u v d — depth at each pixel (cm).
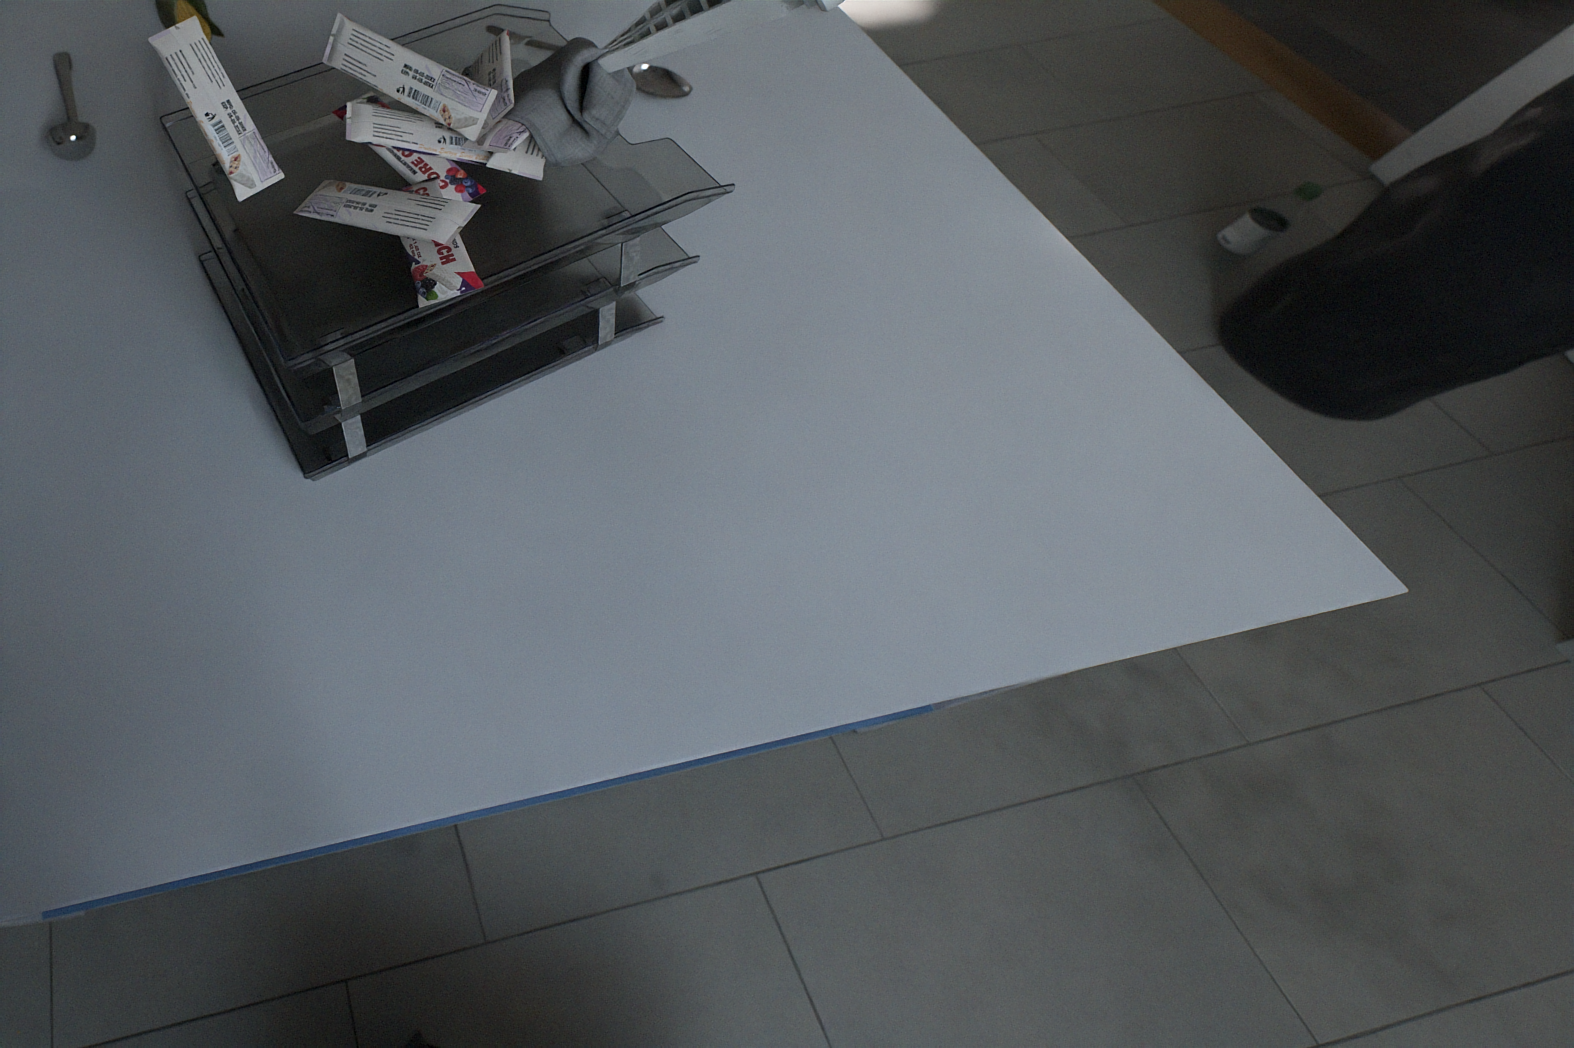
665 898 116.0
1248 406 155.9
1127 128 200.0
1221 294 170.9
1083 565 65.5
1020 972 109.7
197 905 117.8
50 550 69.9
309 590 67.0
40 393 79.1
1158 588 64.2
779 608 64.6
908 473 70.6
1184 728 125.4
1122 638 62.2
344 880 118.8
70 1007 111.8
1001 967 110.1
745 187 90.7
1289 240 178.2
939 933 112.4
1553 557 137.6
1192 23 220.9
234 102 66.6
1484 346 130.7
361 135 65.5
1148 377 75.0
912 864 117.0
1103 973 109.3
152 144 98.9
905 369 76.5
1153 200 186.4
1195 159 193.1
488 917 115.6
